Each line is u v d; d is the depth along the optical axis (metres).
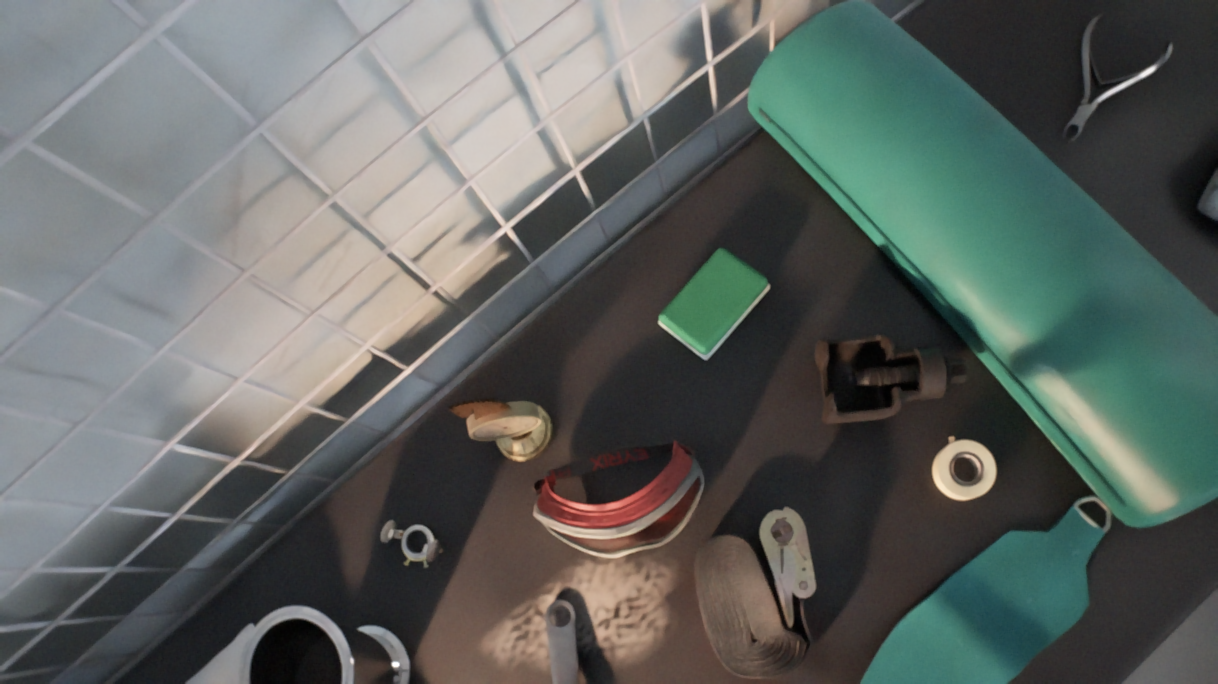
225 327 0.659
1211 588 0.568
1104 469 0.569
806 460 0.670
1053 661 0.571
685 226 0.768
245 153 0.534
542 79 0.703
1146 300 0.558
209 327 0.644
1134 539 0.587
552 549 0.689
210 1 0.428
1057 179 0.620
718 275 0.714
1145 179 0.686
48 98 0.404
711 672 0.625
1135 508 0.557
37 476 0.623
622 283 0.761
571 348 0.748
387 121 0.611
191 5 0.361
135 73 0.429
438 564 0.704
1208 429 0.516
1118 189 0.688
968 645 0.575
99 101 0.426
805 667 0.611
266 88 0.504
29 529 0.666
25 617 0.766
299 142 0.563
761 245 0.744
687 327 0.703
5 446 0.572
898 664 0.591
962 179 0.624
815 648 0.615
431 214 0.641
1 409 0.472
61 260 0.487
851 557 0.634
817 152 0.710
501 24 0.612
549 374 0.744
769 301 0.724
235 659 0.647
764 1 0.846
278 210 0.601
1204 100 0.698
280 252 0.639
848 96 0.677
